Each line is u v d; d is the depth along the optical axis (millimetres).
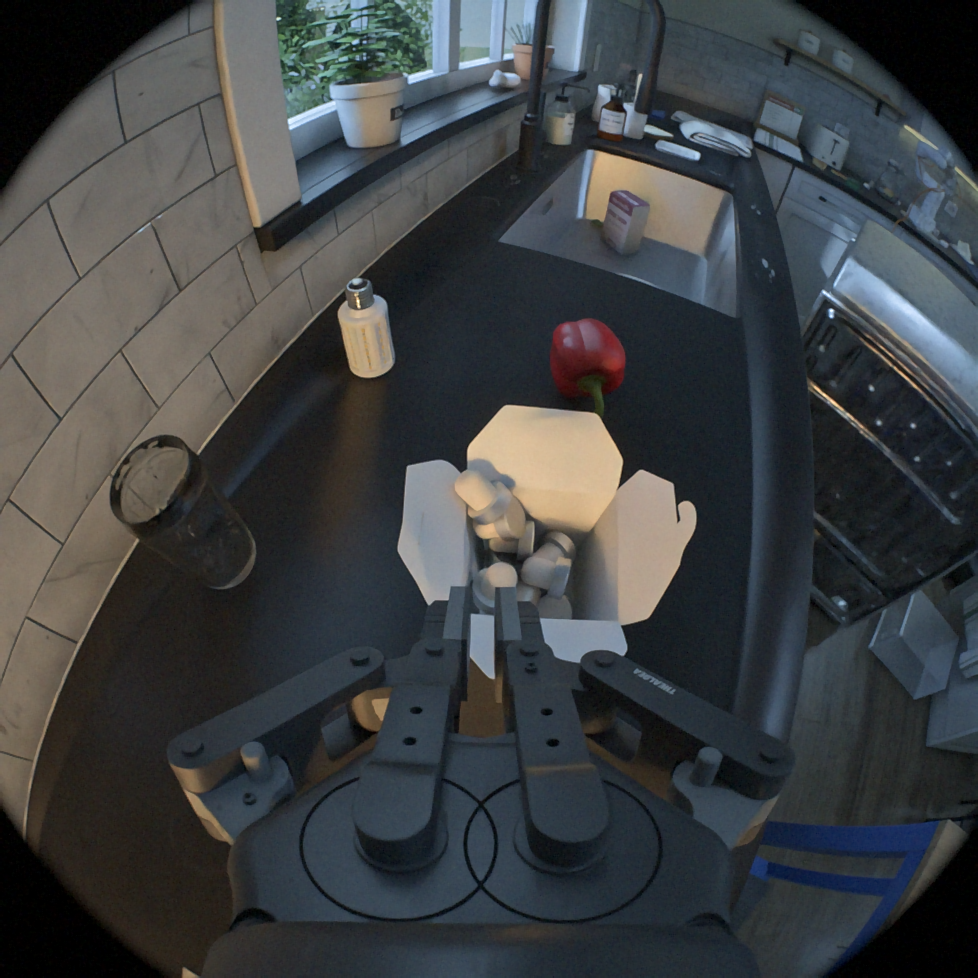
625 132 1022
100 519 320
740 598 377
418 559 258
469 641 147
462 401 471
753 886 705
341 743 103
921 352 649
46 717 269
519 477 321
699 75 1515
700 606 373
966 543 761
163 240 280
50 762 246
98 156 174
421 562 259
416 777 65
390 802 59
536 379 492
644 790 71
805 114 1408
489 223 671
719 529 411
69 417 258
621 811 66
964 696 941
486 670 233
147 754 277
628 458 446
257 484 412
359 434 445
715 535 408
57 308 211
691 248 1131
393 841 52
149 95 177
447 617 134
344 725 110
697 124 1093
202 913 212
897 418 780
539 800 61
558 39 895
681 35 1348
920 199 1361
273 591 362
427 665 108
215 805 65
